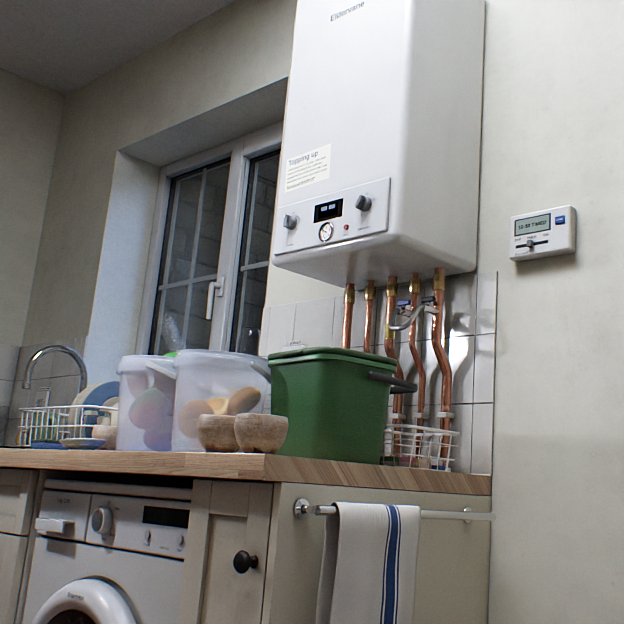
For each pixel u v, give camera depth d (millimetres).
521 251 1737
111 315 3052
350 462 1382
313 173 1851
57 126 3558
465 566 1586
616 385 1555
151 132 3004
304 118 1922
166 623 1420
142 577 1497
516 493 1646
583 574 1513
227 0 2823
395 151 1688
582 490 1553
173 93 2960
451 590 1545
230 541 1324
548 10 1878
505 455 1683
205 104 2794
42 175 3478
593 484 1541
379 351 1977
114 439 1845
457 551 1573
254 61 2651
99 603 1492
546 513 1592
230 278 2775
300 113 1936
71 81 3472
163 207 3225
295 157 1909
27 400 3160
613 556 1483
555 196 1747
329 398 1436
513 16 1945
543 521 1592
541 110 1825
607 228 1646
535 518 1605
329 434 1427
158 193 3255
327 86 1891
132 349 3101
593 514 1527
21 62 3337
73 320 3074
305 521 1290
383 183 1679
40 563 1751
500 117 1900
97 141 3286
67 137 3488
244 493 1316
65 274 3206
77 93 3523
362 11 1868
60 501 1745
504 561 1629
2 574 1789
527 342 1710
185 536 1433
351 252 1738
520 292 1751
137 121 3096
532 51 1882
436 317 1785
